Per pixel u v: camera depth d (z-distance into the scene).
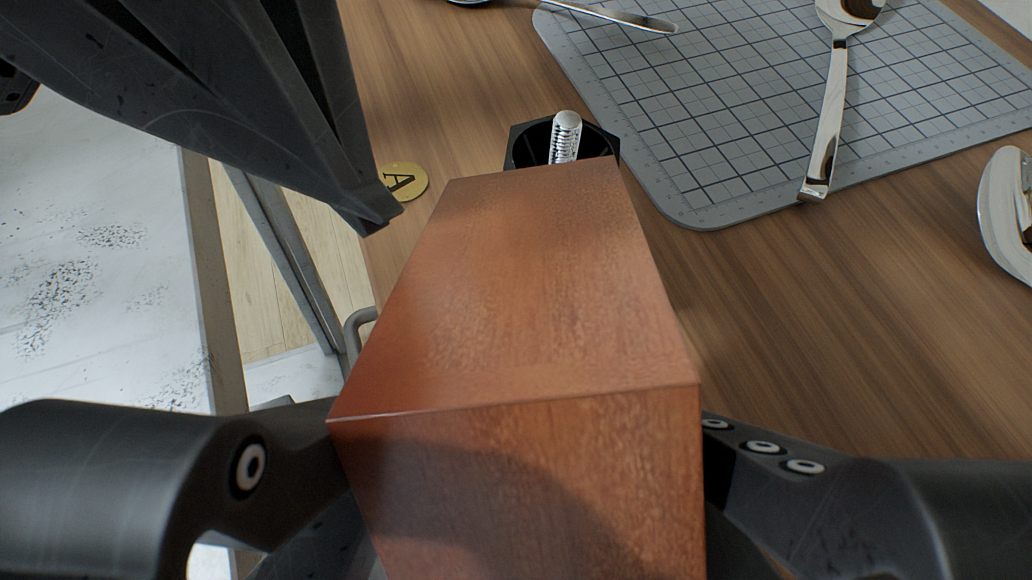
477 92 0.365
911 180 0.339
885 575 0.051
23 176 0.266
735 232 0.312
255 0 0.103
